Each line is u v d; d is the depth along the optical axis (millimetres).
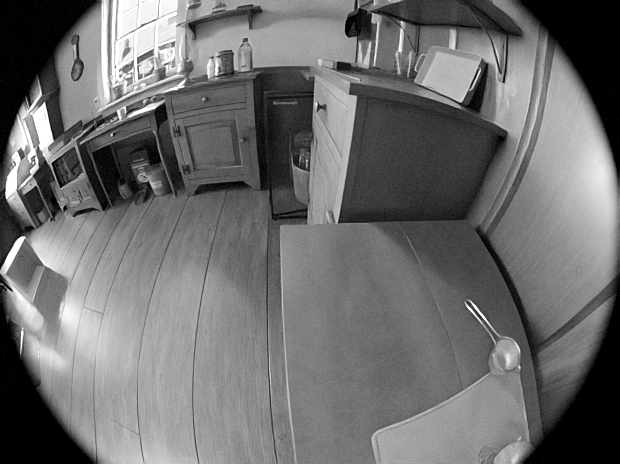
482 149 374
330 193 568
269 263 1094
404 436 166
